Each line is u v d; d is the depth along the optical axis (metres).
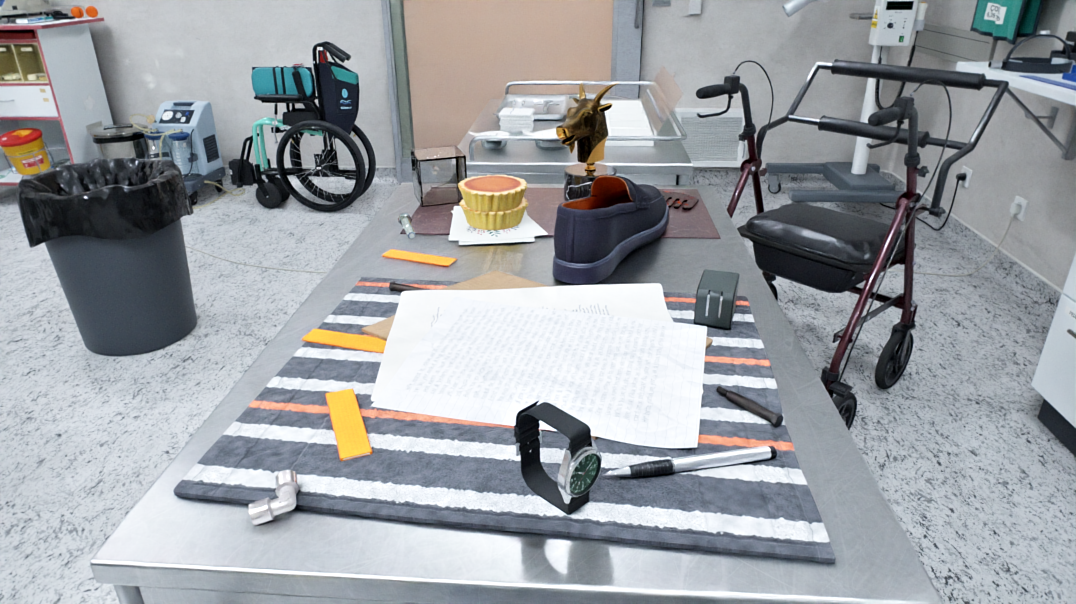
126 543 0.488
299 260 3.360
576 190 1.130
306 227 3.780
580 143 1.114
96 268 2.384
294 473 0.527
